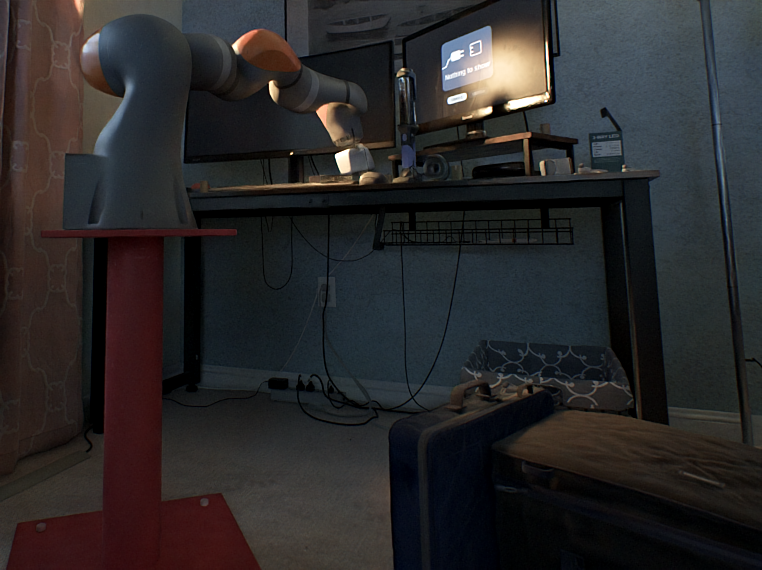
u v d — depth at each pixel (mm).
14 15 1610
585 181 1337
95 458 1622
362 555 1113
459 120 1763
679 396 1756
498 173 1561
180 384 2225
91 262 2029
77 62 1854
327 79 1712
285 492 1391
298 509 1304
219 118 2225
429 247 2100
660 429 1035
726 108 1778
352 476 1479
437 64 1865
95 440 1767
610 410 1345
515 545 971
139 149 1096
